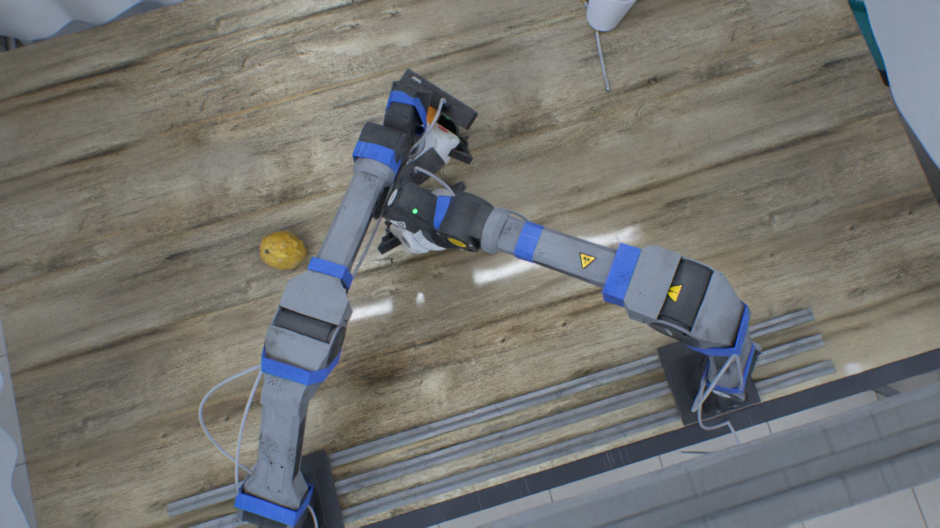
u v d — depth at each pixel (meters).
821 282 1.316
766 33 1.414
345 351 1.310
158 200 1.373
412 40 1.427
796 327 1.301
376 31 1.432
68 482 1.275
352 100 1.405
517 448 1.270
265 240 1.284
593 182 1.362
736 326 0.920
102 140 1.400
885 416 0.295
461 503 1.257
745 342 0.995
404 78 1.199
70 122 1.408
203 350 1.316
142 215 1.368
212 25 1.442
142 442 1.286
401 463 1.250
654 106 1.389
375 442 1.258
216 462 1.277
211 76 1.421
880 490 0.289
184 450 1.282
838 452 0.294
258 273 1.342
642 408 1.279
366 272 1.338
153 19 1.448
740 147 1.369
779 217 1.341
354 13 1.441
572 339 1.306
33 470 1.281
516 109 1.394
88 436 1.290
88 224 1.367
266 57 1.426
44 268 1.352
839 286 1.314
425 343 1.310
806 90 1.389
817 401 1.278
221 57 1.428
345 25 1.436
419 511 1.256
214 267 1.346
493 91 1.402
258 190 1.373
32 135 1.405
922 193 1.345
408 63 1.417
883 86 1.387
